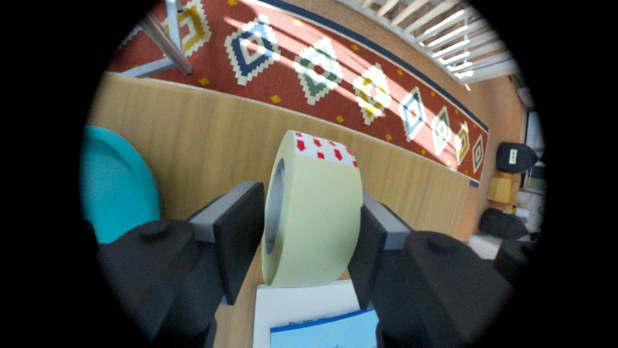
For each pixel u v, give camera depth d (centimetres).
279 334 9.2
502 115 158.2
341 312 11.5
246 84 76.9
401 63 101.3
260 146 8.5
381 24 92.2
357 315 10.9
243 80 76.1
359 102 96.0
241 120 8.1
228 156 8.1
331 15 83.5
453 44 123.6
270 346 9.4
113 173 6.0
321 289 10.5
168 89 6.8
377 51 94.8
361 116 97.6
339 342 11.0
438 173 12.9
